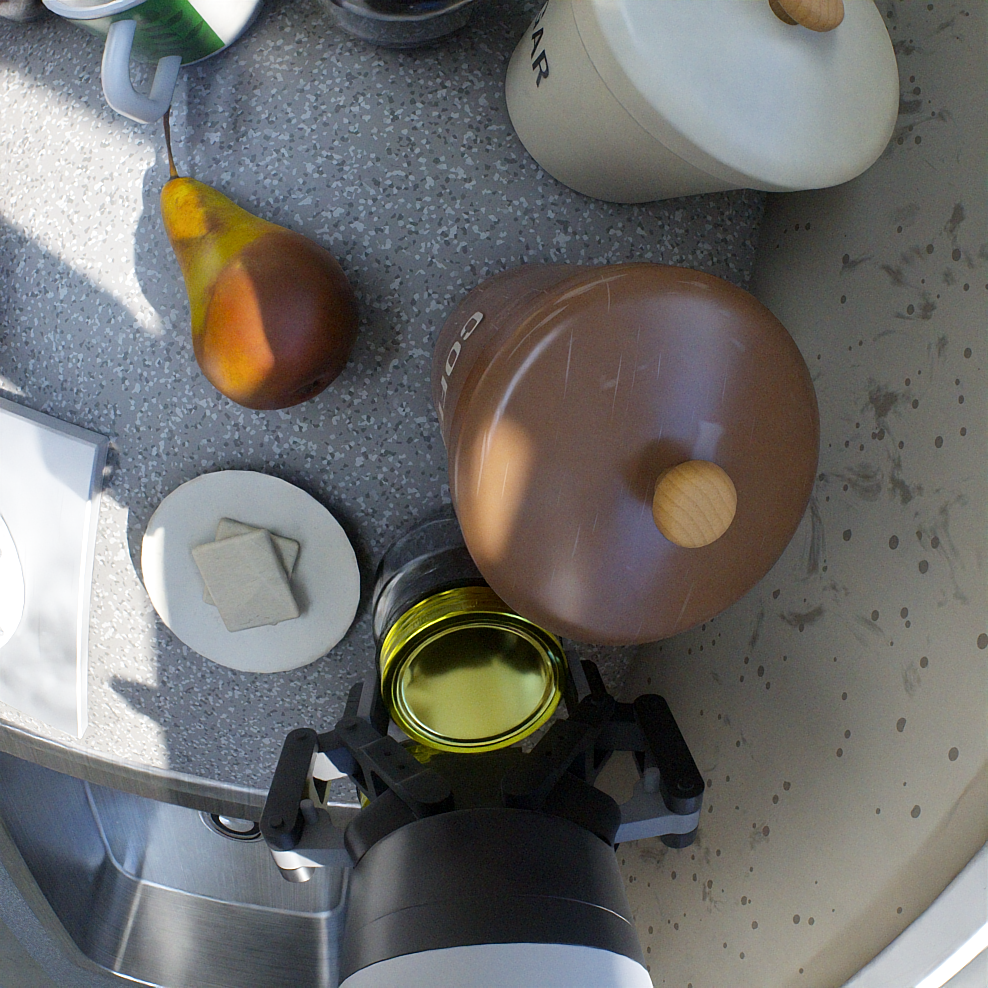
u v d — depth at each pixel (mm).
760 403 155
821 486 236
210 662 325
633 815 168
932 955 91
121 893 587
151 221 244
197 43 195
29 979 585
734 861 230
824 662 214
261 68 227
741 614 278
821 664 215
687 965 229
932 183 168
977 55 123
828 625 216
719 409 152
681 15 117
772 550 173
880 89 127
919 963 94
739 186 170
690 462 142
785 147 133
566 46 153
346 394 285
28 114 209
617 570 165
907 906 126
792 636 237
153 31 164
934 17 139
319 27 223
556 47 162
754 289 301
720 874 236
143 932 550
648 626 176
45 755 335
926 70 156
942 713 147
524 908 107
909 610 174
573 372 147
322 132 243
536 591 167
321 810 182
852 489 216
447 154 254
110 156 229
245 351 207
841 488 223
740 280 289
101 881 565
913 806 145
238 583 293
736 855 230
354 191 254
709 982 207
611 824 161
